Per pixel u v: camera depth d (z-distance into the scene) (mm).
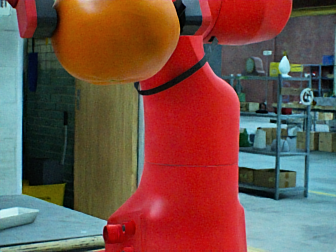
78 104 5567
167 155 845
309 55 25908
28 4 345
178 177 841
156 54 355
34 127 6487
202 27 383
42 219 2217
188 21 377
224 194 854
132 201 899
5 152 4302
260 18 874
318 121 22036
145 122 875
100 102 5286
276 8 883
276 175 7506
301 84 25603
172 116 839
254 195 7828
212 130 840
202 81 831
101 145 5283
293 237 5700
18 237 1953
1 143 4284
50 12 348
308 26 25916
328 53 25181
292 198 7662
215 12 838
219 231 849
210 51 842
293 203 7340
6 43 4266
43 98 6329
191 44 818
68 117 5962
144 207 859
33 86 6355
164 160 847
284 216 6608
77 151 5604
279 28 908
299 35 26284
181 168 840
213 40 852
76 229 2082
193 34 389
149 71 363
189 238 839
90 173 5432
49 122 6246
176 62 823
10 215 2171
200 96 833
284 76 7682
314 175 9639
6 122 4295
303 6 26089
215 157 844
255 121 23092
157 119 850
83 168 5525
